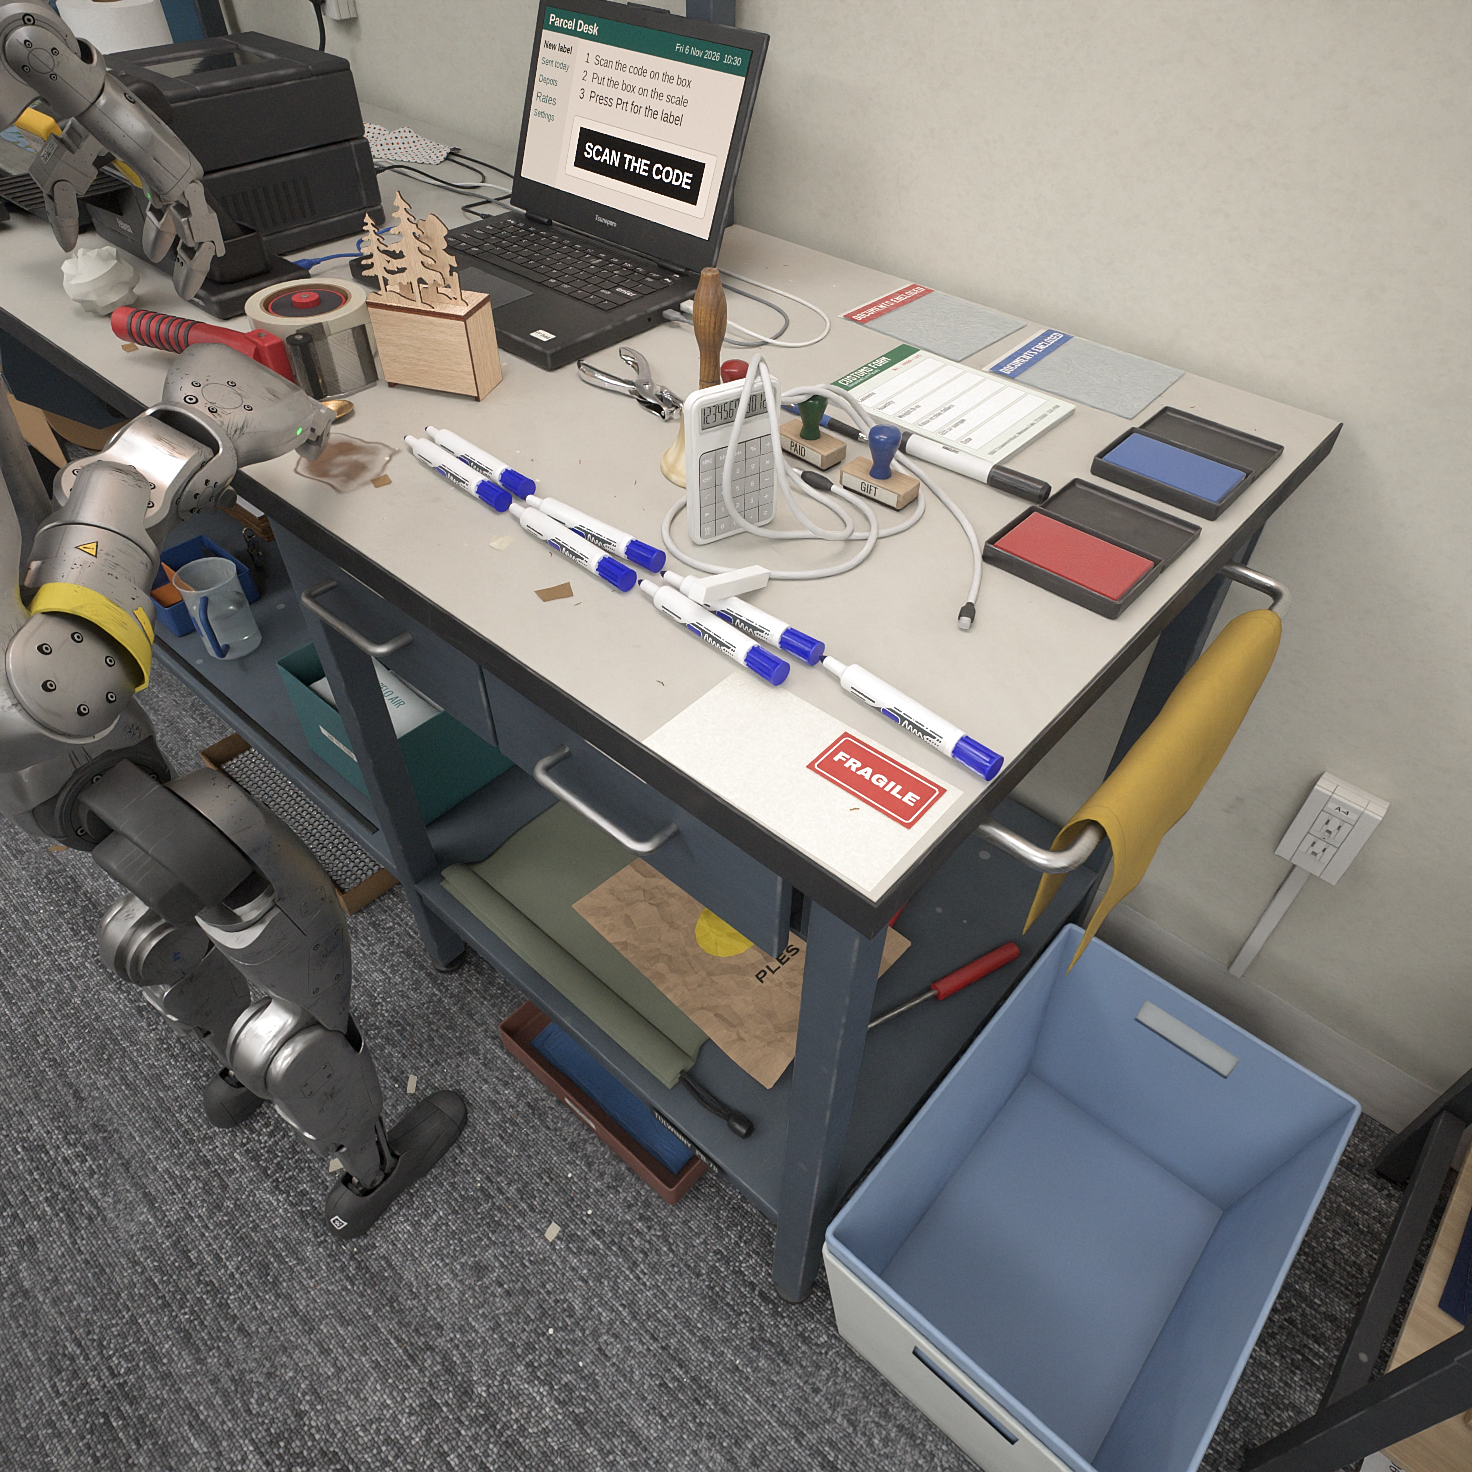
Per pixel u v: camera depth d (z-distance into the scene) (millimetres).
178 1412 1092
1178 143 910
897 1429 1093
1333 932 1248
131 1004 1436
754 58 978
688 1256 1213
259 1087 973
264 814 806
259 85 1053
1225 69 858
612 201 1119
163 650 1643
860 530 784
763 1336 1154
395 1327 1154
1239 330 958
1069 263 1032
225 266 1021
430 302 880
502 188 1320
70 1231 1220
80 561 528
